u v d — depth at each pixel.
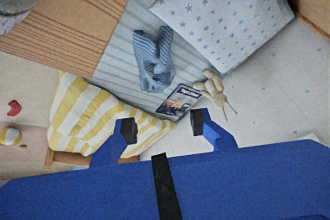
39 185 0.091
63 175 0.095
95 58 0.238
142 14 0.609
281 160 0.091
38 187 0.090
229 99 1.013
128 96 0.951
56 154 1.224
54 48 0.214
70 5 0.181
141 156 1.671
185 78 0.934
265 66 0.885
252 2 0.575
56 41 0.208
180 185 0.085
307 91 0.720
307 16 0.703
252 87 0.916
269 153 0.094
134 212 0.079
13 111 1.268
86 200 0.084
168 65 0.724
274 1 0.615
